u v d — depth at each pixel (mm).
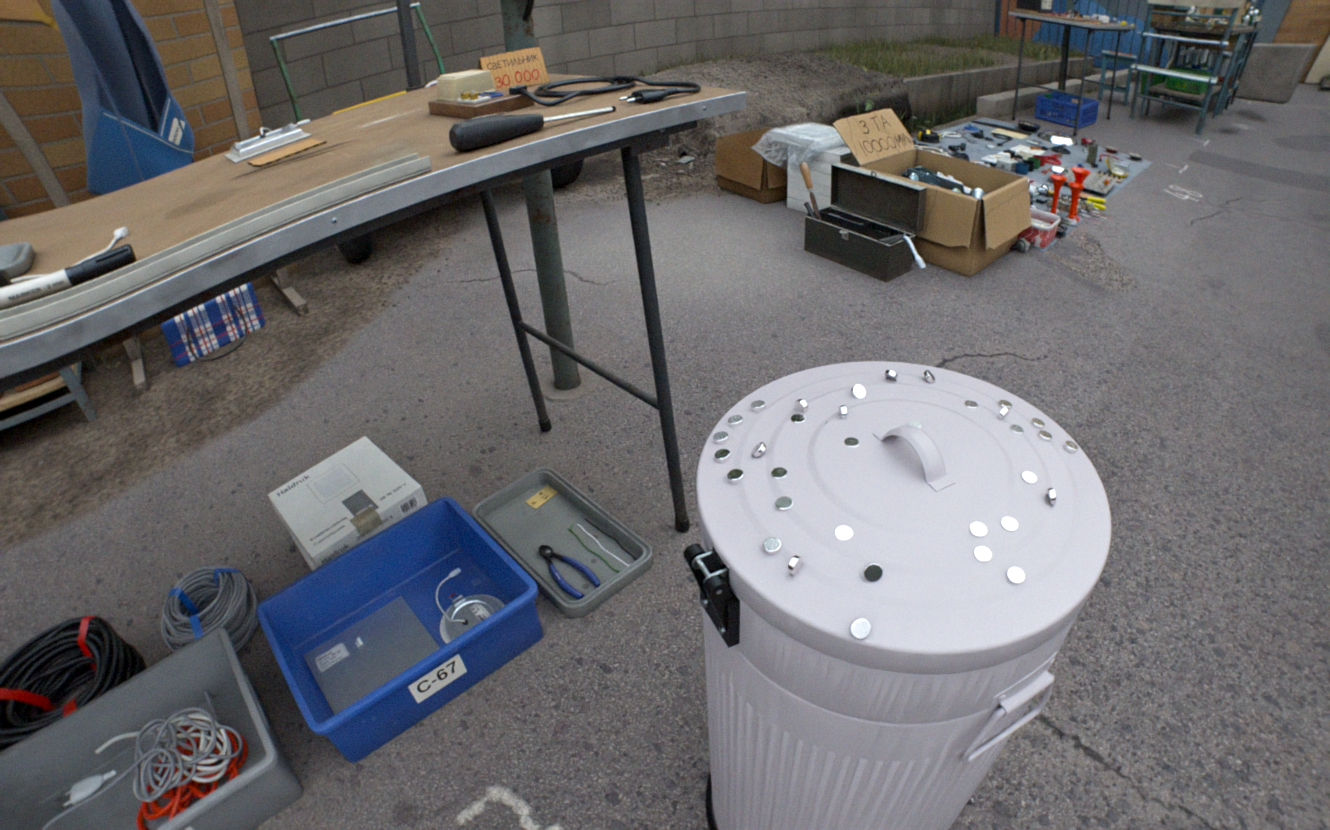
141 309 423
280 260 527
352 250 2343
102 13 1436
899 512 441
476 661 967
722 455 512
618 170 3167
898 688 394
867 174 2074
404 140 707
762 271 2131
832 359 1692
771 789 548
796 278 2080
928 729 420
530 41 1190
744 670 482
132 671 939
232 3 1849
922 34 6836
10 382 395
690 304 1969
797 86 3502
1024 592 389
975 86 5078
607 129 676
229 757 796
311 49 3001
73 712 780
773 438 520
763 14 5134
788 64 3963
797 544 434
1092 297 1934
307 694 889
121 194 768
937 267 2120
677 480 1162
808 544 432
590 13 4094
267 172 688
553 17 3928
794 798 531
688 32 4711
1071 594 386
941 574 402
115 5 1462
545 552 1200
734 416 552
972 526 425
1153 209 2672
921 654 369
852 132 2217
